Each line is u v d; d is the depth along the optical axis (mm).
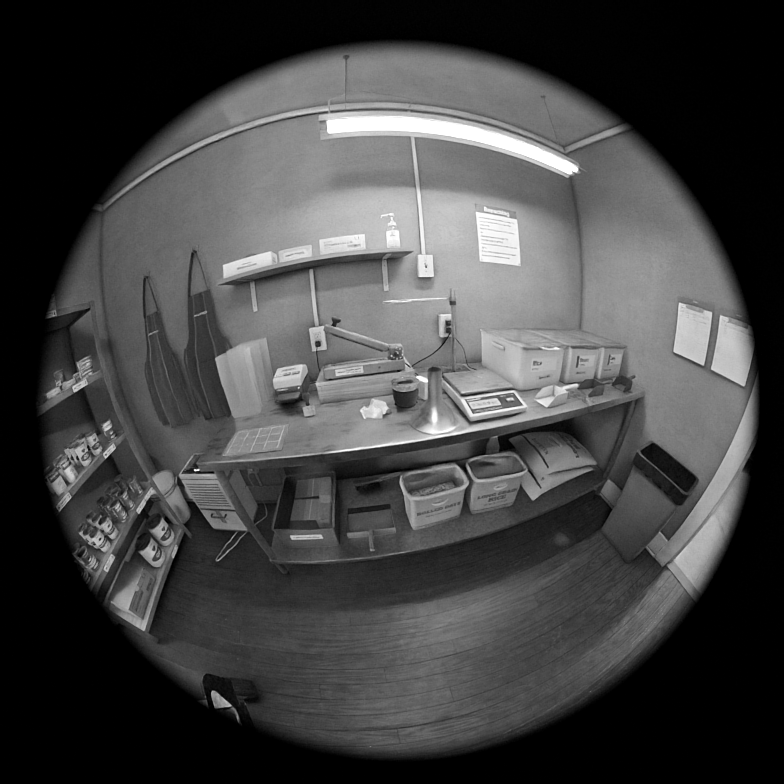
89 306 464
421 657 667
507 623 758
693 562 484
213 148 590
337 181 903
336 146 794
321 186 901
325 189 913
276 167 787
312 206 945
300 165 814
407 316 1275
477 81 416
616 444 1148
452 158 904
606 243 969
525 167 936
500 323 1368
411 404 949
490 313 1334
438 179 965
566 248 1205
